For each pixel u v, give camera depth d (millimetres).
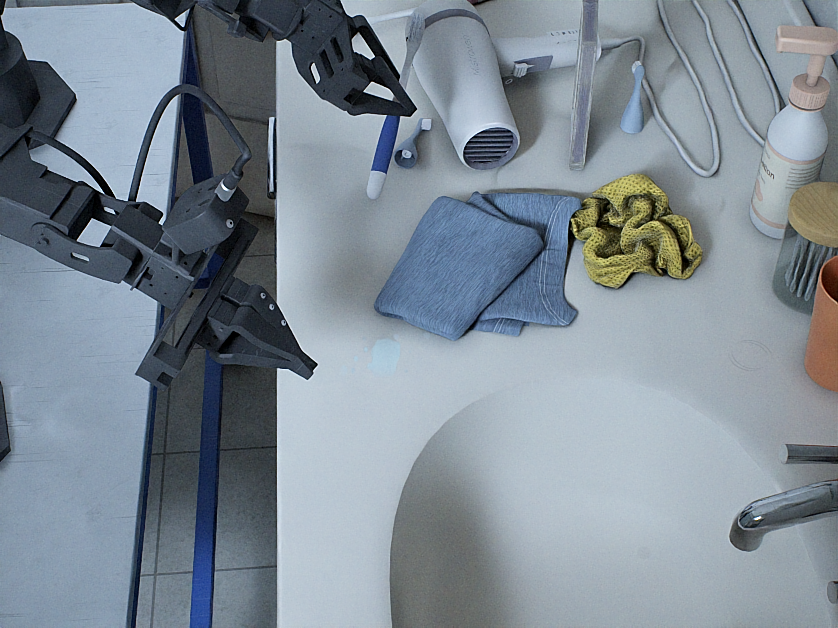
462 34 1314
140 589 1932
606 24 1475
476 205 1222
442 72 1299
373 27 1473
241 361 975
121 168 1521
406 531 1041
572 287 1176
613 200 1217
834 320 1032
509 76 1405
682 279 1183
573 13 1491
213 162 2446
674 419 1098
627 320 1147
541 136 1331
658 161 1302
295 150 1317
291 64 1422
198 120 1883
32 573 1132
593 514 1161
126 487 1196
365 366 1110
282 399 1084
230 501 2044
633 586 1120
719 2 1506
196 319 935
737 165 1297
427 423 1066
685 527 1133
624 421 1124
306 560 973
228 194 872
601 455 1150
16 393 1277
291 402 1082
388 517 1002
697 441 1092
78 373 1295
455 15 1331
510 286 1162
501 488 1153
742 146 1319
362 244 1218
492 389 1094
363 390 1090
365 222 1239
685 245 1196
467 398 1086
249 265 2423
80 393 1277
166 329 907
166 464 2096
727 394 1086
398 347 1124
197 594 1689
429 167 1297
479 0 1501
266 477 2077
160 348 908
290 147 1320
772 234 1215
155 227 936
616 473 1155
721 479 1084
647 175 1287
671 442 1112
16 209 918
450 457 1096
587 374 1105
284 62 1425
